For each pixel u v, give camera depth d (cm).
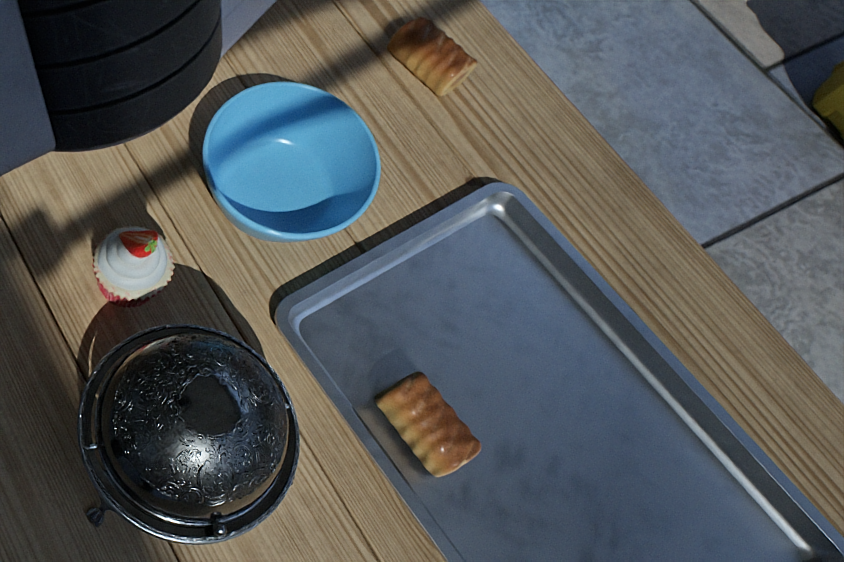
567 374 59.7
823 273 144.0
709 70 162.3
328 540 55.2
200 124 69.1
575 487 56.4
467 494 56.3
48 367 60.4
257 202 64.9
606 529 55.2
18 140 22.2
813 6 168.5
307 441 58.2
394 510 56.0
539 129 68.5
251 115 64.5
